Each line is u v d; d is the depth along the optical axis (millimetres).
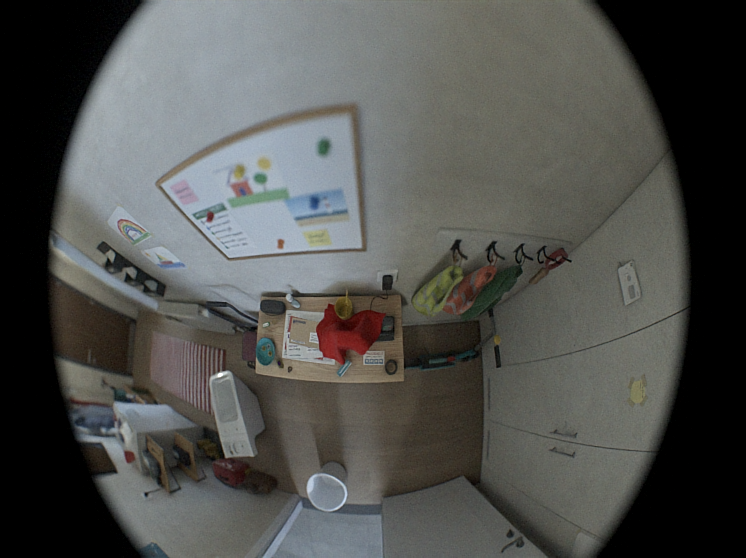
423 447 1451
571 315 615
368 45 180
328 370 900
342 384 1649
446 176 393
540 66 135
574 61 88
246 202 418
